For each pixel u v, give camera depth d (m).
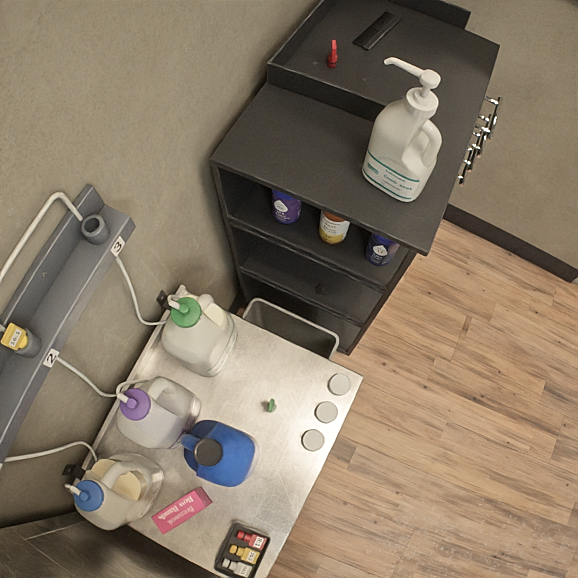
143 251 0.742
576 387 1.503
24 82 0.344
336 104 0.768
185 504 0.743
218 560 0.773
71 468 0.777
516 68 0.989
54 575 0.485
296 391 0.903
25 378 0.473
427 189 0.725
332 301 1.161
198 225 0.923
